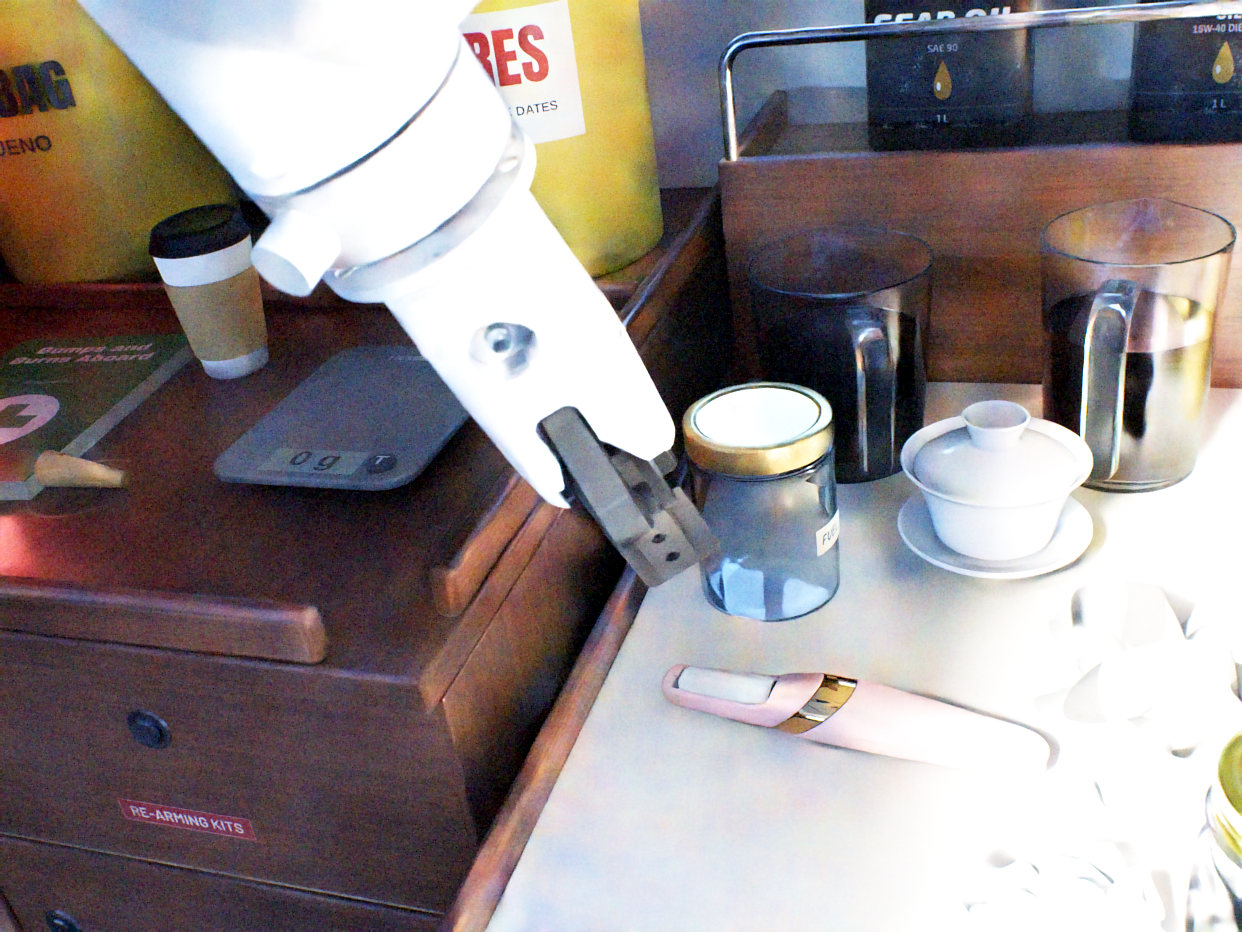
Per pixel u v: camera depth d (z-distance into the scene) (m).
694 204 1.041
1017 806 0.537
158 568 0.632
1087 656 0.581
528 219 0.356
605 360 0.366
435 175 0.328
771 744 0.590
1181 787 0.501
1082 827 0.523
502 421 0.369
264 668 0.549
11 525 0.694
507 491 0.602
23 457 0.740
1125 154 0.776
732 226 0.881
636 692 0.636
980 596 0.670
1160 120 0.856
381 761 0.575
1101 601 0.576
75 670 0.594
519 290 0.345
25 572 0.646
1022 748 0.536
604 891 0.526
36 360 0.882
